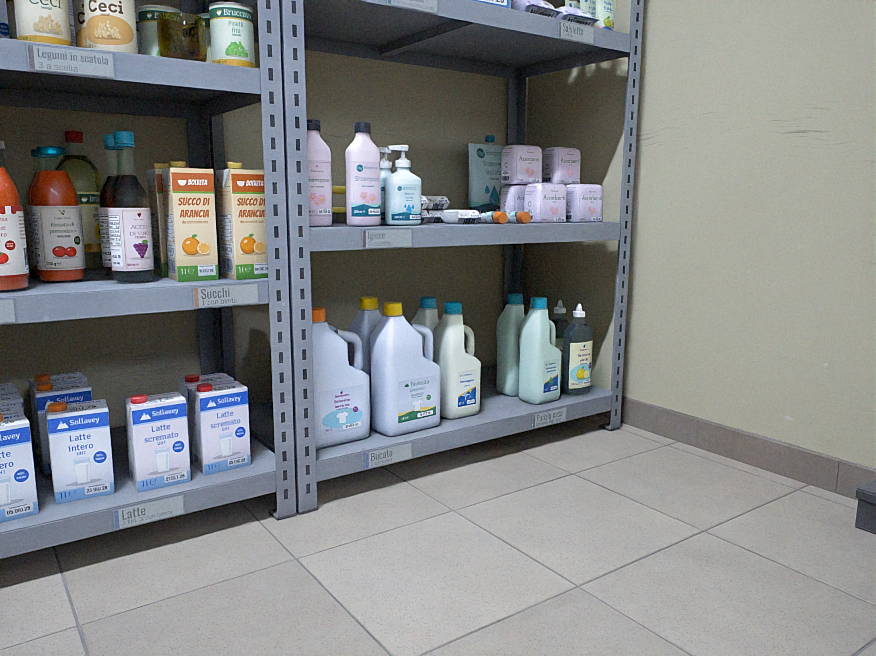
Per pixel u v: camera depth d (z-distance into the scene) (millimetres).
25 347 1437
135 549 1206
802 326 1488
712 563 1170
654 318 1802
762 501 1415
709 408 1695
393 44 1717
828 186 1416
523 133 2054
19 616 1010
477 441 1580
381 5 1404
